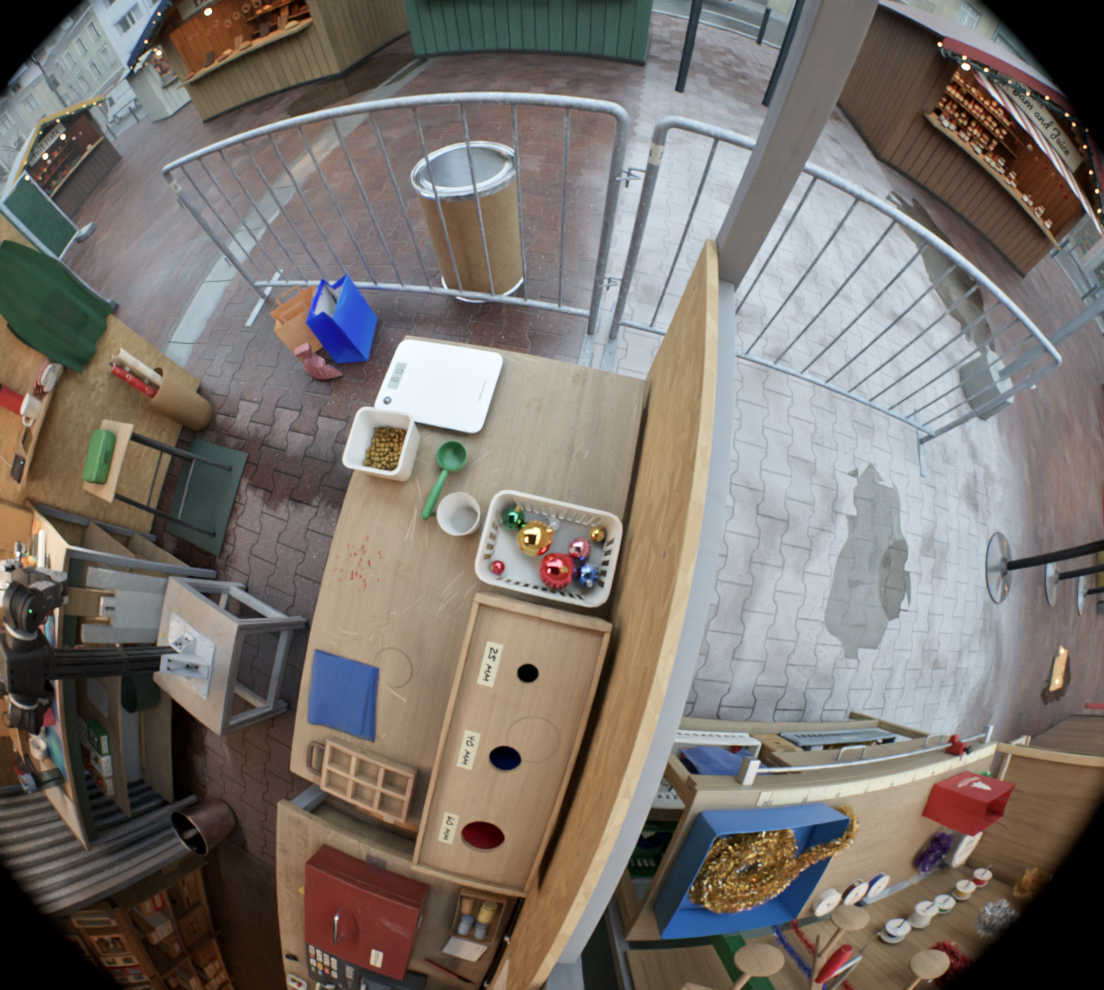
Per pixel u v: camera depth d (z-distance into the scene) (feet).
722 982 0.901
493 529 2.161
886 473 5.151
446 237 4.432
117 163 12.785
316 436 5.538
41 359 2.366
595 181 6.833
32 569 1.597
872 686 4.298
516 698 1.658
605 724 1.492
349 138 7.901
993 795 0.907
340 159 7.570
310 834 1.672
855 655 4.465
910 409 5.439
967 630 4.295
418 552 2.276
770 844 1.528
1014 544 4.586
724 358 1.543
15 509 2.021
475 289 5.717
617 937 1.572
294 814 1.709
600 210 6.565
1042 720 3.061
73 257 8.910
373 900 1.330
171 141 10.956
